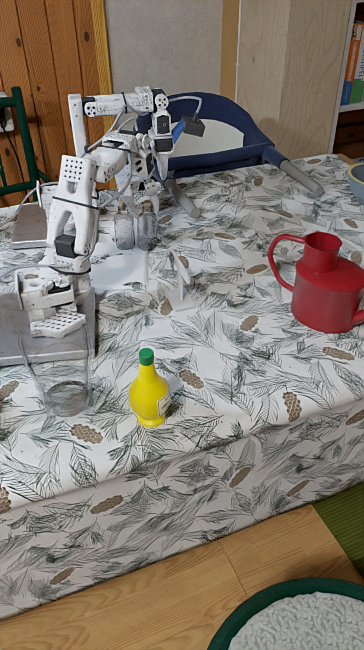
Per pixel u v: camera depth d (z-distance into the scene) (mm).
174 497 742
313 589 804
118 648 1152
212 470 734
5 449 663
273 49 1604
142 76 1855
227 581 1266
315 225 1119
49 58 1687
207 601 1230
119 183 926
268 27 1597
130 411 712
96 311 891
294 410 713
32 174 1702
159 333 842
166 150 1039
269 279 960
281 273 975
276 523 1385
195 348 813
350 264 828
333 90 1696
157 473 692
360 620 750
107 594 1245
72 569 762
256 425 699
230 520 844
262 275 971
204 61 1912
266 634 738
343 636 733
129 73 1831
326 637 735
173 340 829
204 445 680
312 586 807
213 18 1834
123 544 771
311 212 1168
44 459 647
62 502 657
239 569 1289
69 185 775
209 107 1494
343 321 819
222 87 1978
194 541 843
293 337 831
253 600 793
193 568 1293
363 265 993
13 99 1580
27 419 704
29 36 1627
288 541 1344
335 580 816
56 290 800
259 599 793
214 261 1011
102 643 1160
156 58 1837
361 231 1096
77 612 1213
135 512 730
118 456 651
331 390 734
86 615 1208
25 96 1726
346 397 736
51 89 1746
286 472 816
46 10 1606
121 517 725
